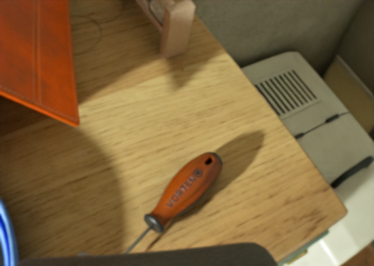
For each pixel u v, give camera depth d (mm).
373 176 815
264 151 331
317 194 316
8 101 321
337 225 744
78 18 386
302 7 884
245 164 322
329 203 313
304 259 770
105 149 311
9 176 286
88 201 286
